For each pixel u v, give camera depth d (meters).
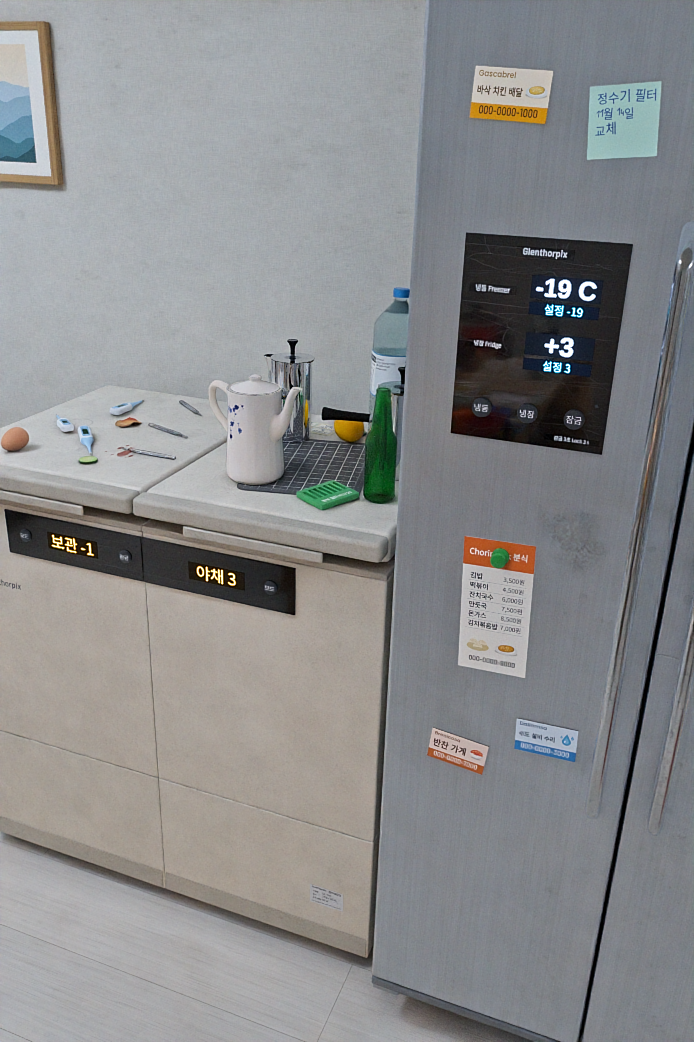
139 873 1.961
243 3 1.861
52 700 1.866
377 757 1.611
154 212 2.104
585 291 1.100
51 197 2.189
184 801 1.831
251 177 1.988
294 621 1.567
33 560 1.742
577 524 1.212
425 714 1.415
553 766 1.364
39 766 1.957
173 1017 1.713
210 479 1.654
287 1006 1.741
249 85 1.917
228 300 2.116
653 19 0.976
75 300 2.270
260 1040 1.675
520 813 1.417
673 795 1.307
